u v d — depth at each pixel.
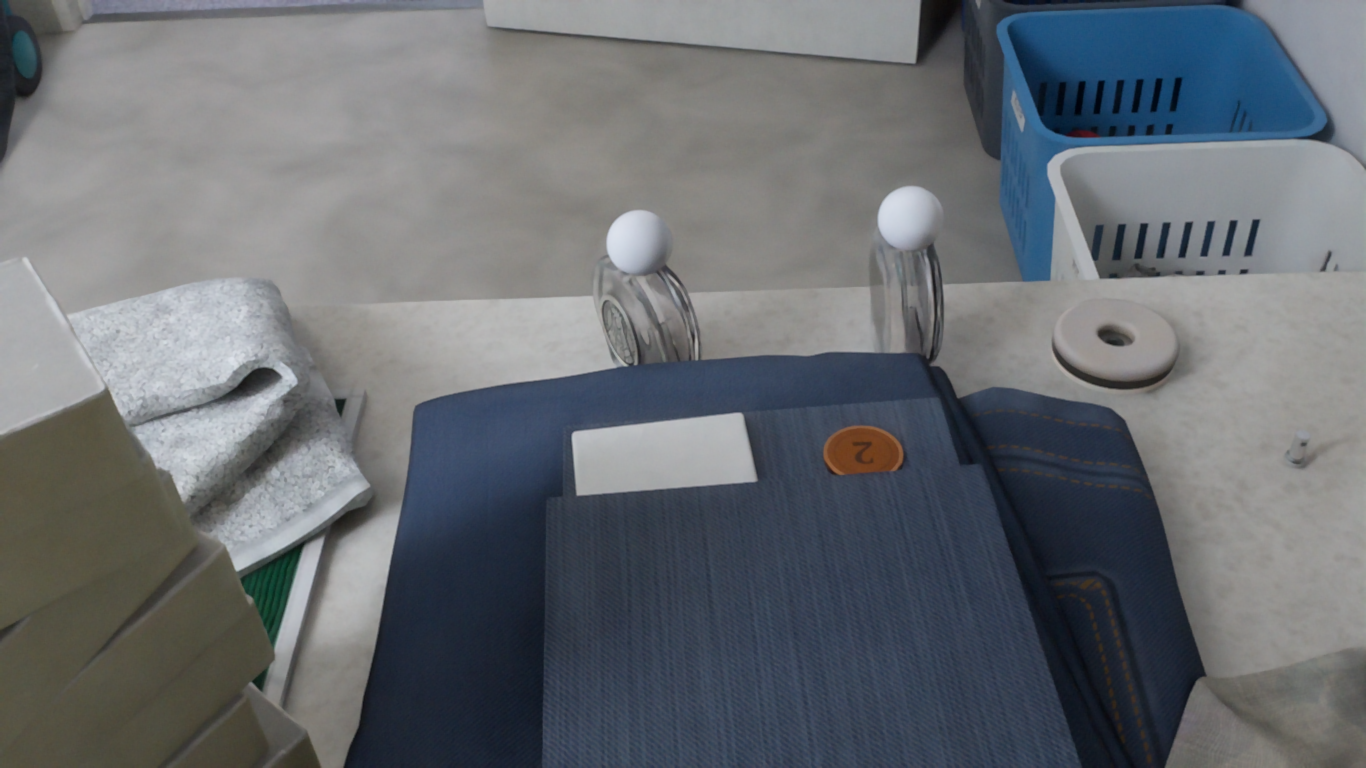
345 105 2.558
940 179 2.277
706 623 0.362
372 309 0.570
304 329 0.561
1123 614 0.403
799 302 0.560
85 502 0.276
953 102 2.464
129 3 2.936
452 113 2.517
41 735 0.302
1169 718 0.376
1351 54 1.776
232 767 0.363
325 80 2.635
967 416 0.455
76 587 0.291
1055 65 2.110
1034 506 0.432
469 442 0.459
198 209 2.312
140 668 0.321
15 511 0.267
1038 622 0.393
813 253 2.136
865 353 0.478
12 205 2.349
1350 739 0.393
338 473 0.474
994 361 0.527
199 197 2.340
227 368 0.470
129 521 0.291
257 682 0.422
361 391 0.524
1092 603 0.407
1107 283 0.560
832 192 2.263
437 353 0.546
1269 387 0.508
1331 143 1.842
